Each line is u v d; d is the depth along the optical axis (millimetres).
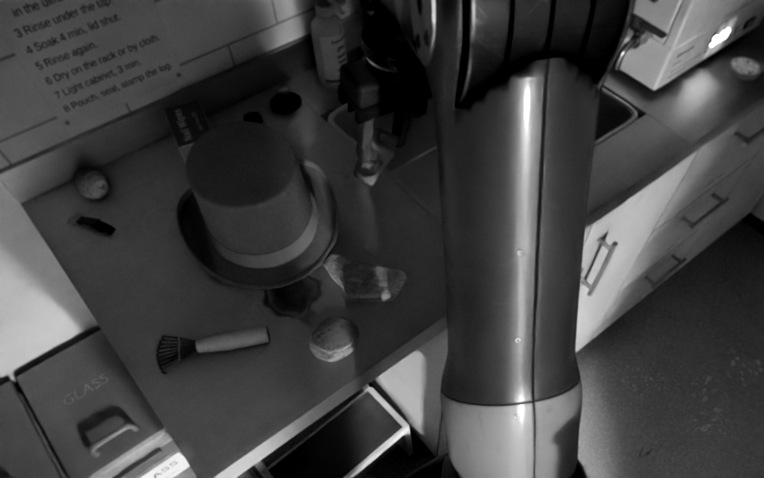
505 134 262
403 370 1265
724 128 1028
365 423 1454
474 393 363
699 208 1384
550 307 321
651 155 950
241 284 803
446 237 323
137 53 842
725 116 1001
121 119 893
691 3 877
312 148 951
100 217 870
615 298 1485
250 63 969
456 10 227
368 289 788
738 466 1614
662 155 950
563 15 231
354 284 793
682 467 1611
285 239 797
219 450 686
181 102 936
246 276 813
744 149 1260
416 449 1630
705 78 1055
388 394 1522
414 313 788
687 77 1056
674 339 1823
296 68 1035
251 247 787
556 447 377
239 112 995
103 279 812
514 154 266
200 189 740
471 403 367
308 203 825
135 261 828
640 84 1044
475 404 365
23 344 1088
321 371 741
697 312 1876
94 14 771
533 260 300
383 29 549
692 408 1702
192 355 751
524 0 224
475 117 262
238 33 925
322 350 746
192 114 897
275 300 796
